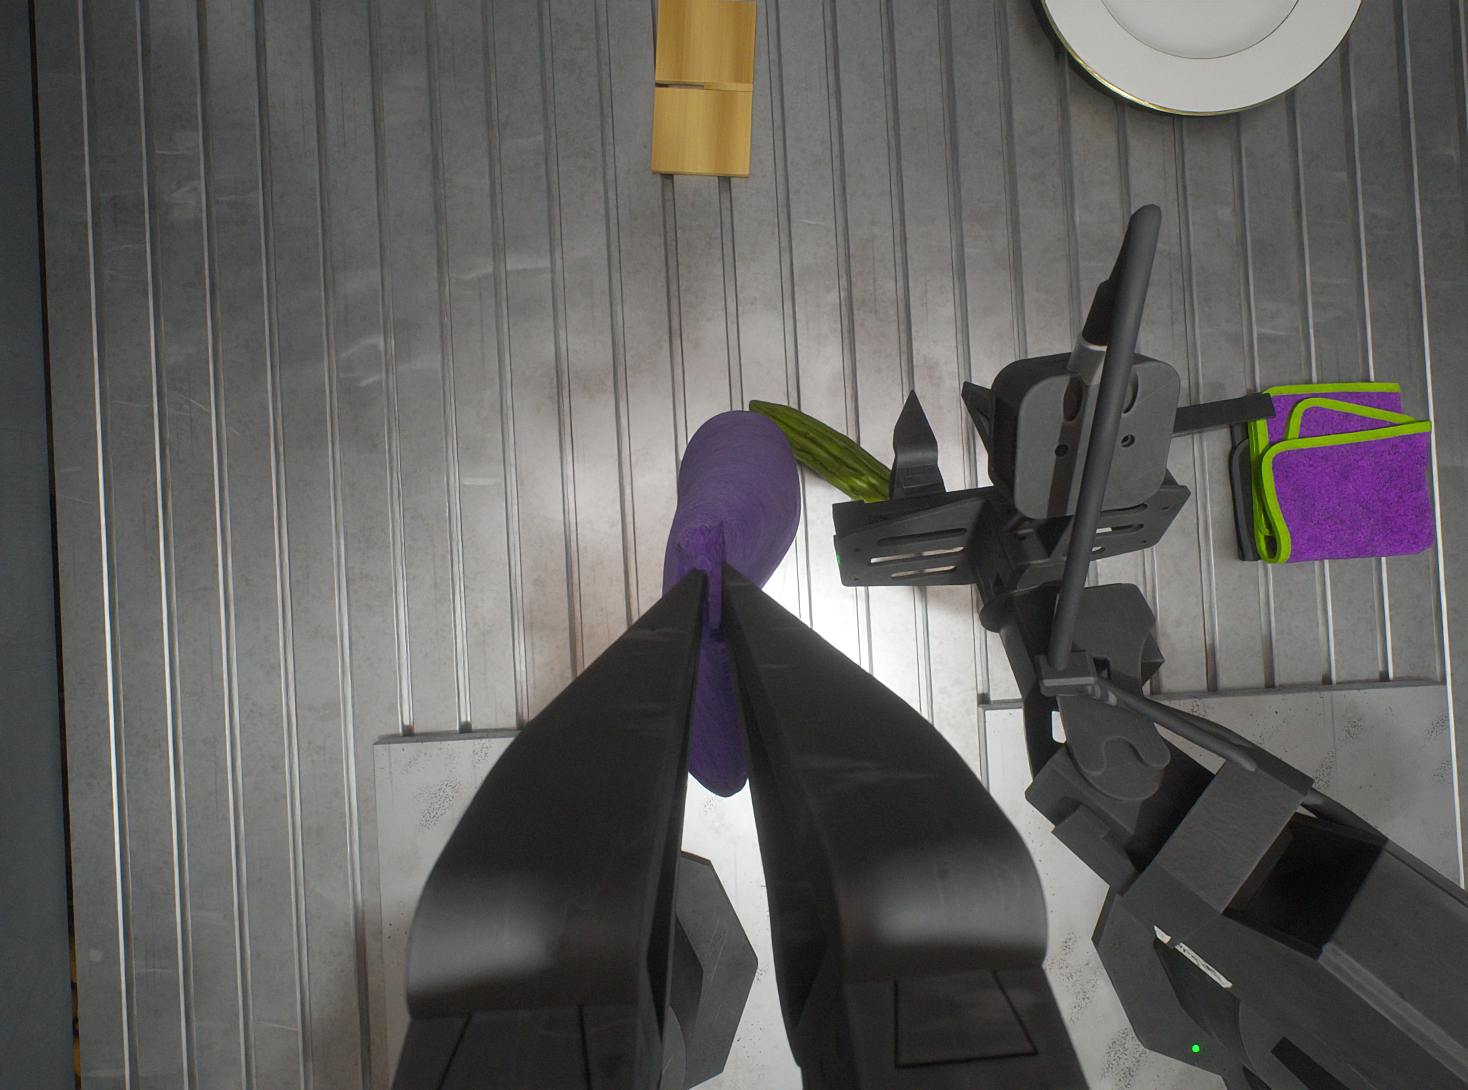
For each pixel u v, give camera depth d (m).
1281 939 0.150
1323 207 0.486
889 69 0.498
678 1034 0.383
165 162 0.485
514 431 0.483
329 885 0.479
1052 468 0.186
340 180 0.485
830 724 0.073
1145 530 0.272
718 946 0.456
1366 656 0.482
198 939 0.479
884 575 0.287
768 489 0.198
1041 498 0.191
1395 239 0.486
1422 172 0.486
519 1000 0.050
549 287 0.484
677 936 0.439
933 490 0.276
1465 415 0.484
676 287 0.496
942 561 0.281
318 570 0.482
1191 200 0.486
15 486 0.460
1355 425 0.463
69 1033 0.475
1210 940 0.177
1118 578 0.483
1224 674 0.482
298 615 0.481
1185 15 0.479
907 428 0.300
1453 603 0.483
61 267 0.484
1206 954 0.184
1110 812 0.185
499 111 0.485
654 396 0.483
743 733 0.105
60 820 0.477
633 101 0.486
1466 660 0.482
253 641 0.481
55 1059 0.465
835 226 0.485
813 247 0.485
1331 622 0.483
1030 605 0.239
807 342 0.484
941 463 0.483
